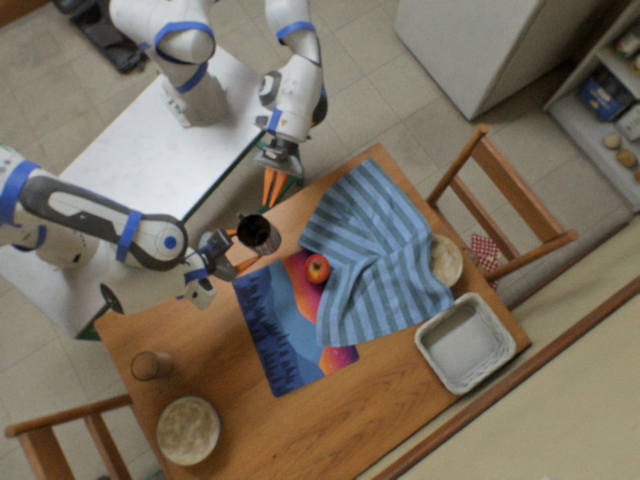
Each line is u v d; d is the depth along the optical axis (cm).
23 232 95.5
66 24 221.9
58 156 203.0
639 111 180.8
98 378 177.5
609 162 191.3
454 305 104.3
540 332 114.9
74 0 203.2
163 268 73.1
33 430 93.2
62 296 118.1
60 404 175.0
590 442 52.2
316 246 114.7
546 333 110.2
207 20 98.6
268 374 106.5
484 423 80.6
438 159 201.7
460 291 111.6
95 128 206.7
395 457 96.6
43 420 96.0
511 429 70.4
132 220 68.5
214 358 107.7
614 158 191.8
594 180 198.6
